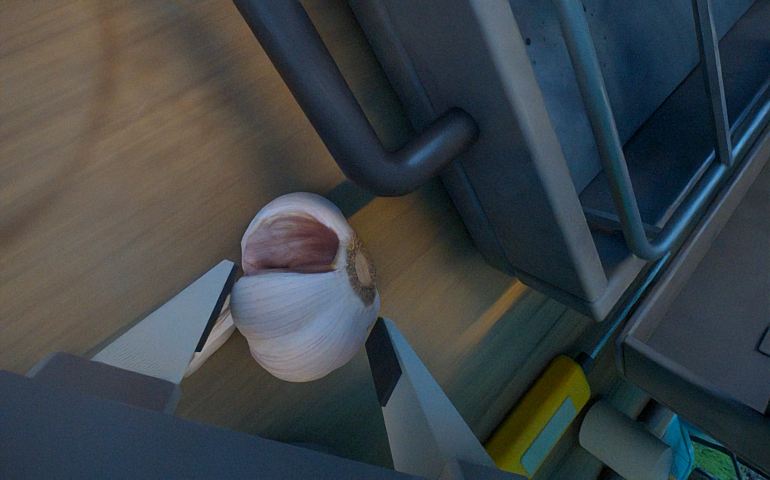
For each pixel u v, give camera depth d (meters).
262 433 0.162
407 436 0.101
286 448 0.056
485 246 0.189
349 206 0.170
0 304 0.113
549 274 0.159
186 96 0.132
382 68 0.170
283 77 0.103
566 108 0.186
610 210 0.185
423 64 0.135
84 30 0.116
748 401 0.147
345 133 0.109
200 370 0.146
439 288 0.203
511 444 0.229
